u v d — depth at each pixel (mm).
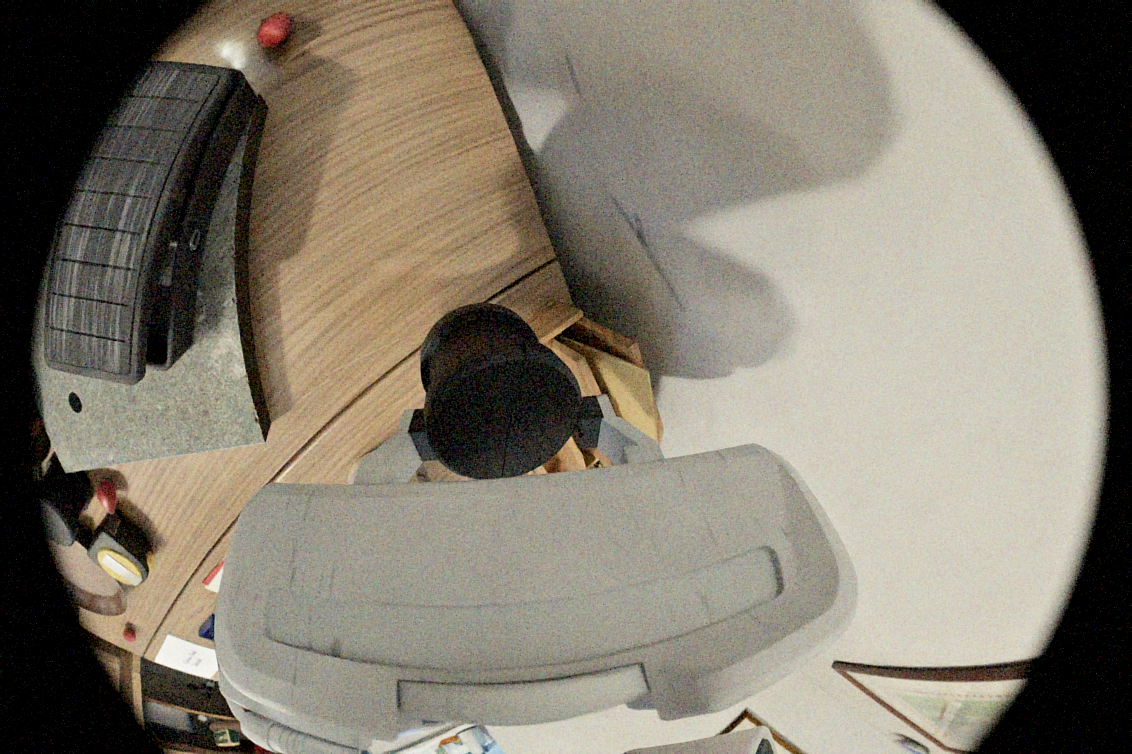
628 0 69
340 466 220
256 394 140
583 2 80
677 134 125
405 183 157
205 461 132
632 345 212
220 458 142
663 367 302
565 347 232
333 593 54
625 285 263
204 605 141
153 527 95
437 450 101
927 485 106
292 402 173
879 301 96
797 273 129
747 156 106
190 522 127
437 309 218
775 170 101
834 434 165
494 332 118
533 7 95
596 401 131
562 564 68
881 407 122
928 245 60
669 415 356
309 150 106
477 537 72
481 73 136
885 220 72
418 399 244
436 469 290
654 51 90
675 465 93
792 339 158
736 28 56
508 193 203
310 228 133
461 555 68
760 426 231
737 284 168
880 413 125
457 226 195
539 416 113
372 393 215
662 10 66
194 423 104
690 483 87
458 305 227
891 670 175
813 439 186
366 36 78
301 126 94
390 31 84
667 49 85
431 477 290
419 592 59
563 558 69
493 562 67
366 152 130
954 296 59
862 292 102
